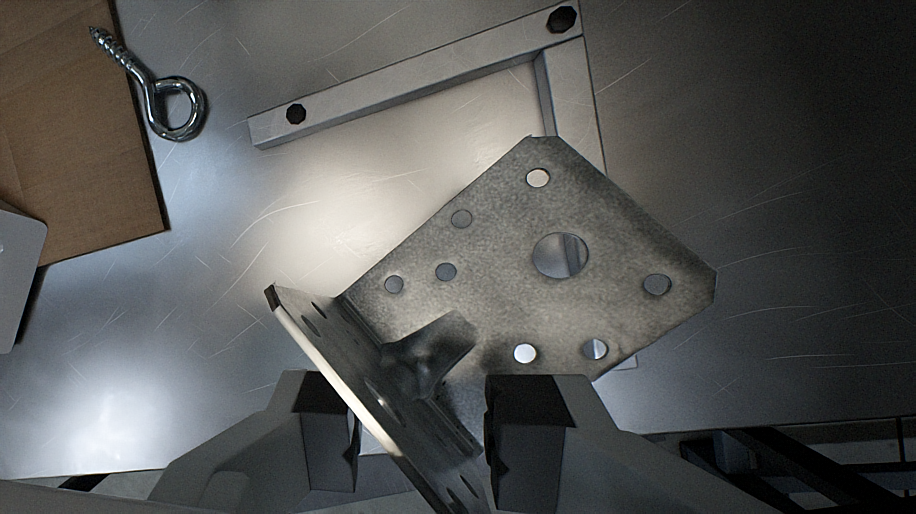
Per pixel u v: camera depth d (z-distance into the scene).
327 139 0.194
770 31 0.145
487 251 0.122
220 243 0.218
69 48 0.223
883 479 0.700
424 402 0.124
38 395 0.272
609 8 0.157
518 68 0.168
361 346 0.110
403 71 0.170
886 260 0.145
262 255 0.212
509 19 0.167
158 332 0.237
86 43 0.220
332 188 0.197
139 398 0.248
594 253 0.113
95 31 0.209
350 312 0.134
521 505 0.077
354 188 0.194
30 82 0.233
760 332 0.158
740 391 0.162
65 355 0.260
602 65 0.160
